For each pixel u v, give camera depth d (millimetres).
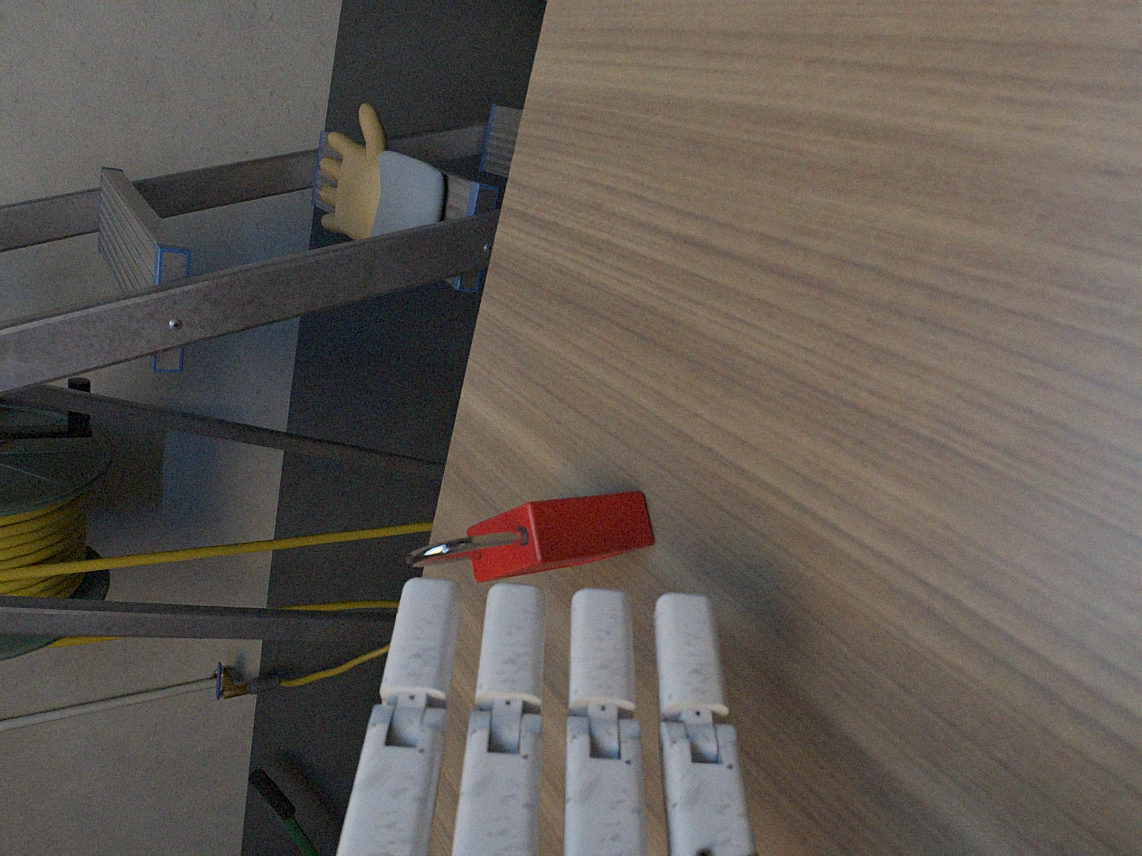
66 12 889
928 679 172
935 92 167
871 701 183
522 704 154
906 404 175
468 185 581
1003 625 158
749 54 208
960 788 166
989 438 160
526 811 131
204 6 971
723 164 217
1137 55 136
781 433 203
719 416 220
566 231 276
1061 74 146
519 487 305
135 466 1177
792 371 200
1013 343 156
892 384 177
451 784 358
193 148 1037
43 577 887
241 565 1366
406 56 1152
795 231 198
